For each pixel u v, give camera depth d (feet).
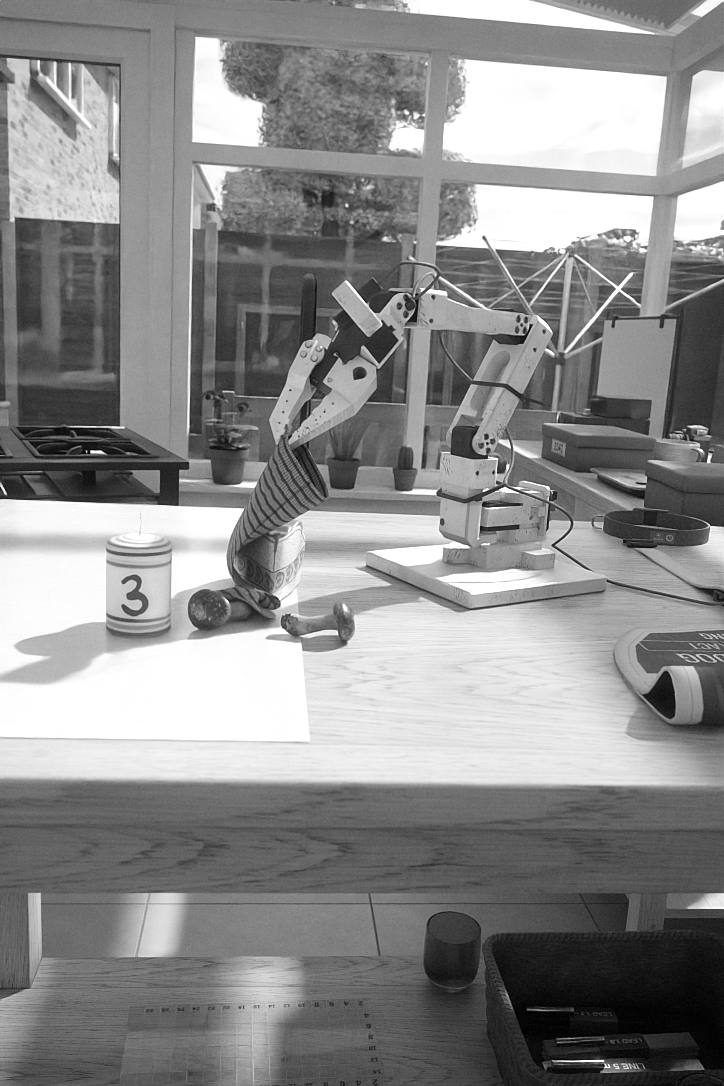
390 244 27.746
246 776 1.728
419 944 6.071
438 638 2.576
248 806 1.725
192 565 3.193
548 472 6.700
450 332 25.683
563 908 6.544
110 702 2.020
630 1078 3.411
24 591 2.787
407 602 2.904
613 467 6.576
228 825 1.731
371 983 4.437
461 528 3.085
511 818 1.775
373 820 1.752
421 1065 3.956
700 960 4.287
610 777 1.806
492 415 3.009
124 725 1.910
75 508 4.024
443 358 26.605
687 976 4.298
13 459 7.575
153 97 10.277
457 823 1.768
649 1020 4.154
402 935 6.152
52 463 7.543
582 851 2.044
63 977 4.360
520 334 3.001
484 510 3.131
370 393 2.774
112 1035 4.025
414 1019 4.219
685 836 2.058
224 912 6.287
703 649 2.578
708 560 3.721
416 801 1.751
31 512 3.894
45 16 10.020
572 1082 3.385
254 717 1.985
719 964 4.234
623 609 2.962
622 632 2.723
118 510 4.033
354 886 2.016
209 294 27.477
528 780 1.775
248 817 1.729
